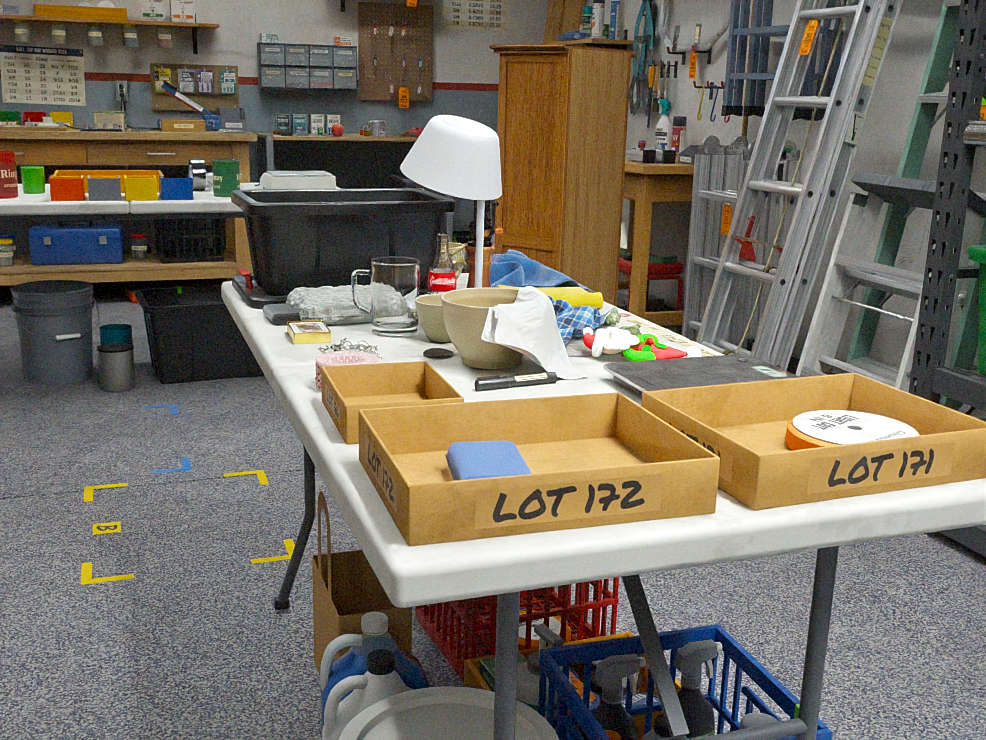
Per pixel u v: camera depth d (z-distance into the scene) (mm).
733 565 2697
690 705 1746
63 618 2344
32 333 4022
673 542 1053
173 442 3502
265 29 6080
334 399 1341
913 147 3410
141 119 5977
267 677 2132
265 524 2871
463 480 1002
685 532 1059
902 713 2066
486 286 2147
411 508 991
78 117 5865
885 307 3909
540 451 1263
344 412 1276
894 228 3476
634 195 4734
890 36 3425
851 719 2041
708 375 1548
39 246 5546
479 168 1919
